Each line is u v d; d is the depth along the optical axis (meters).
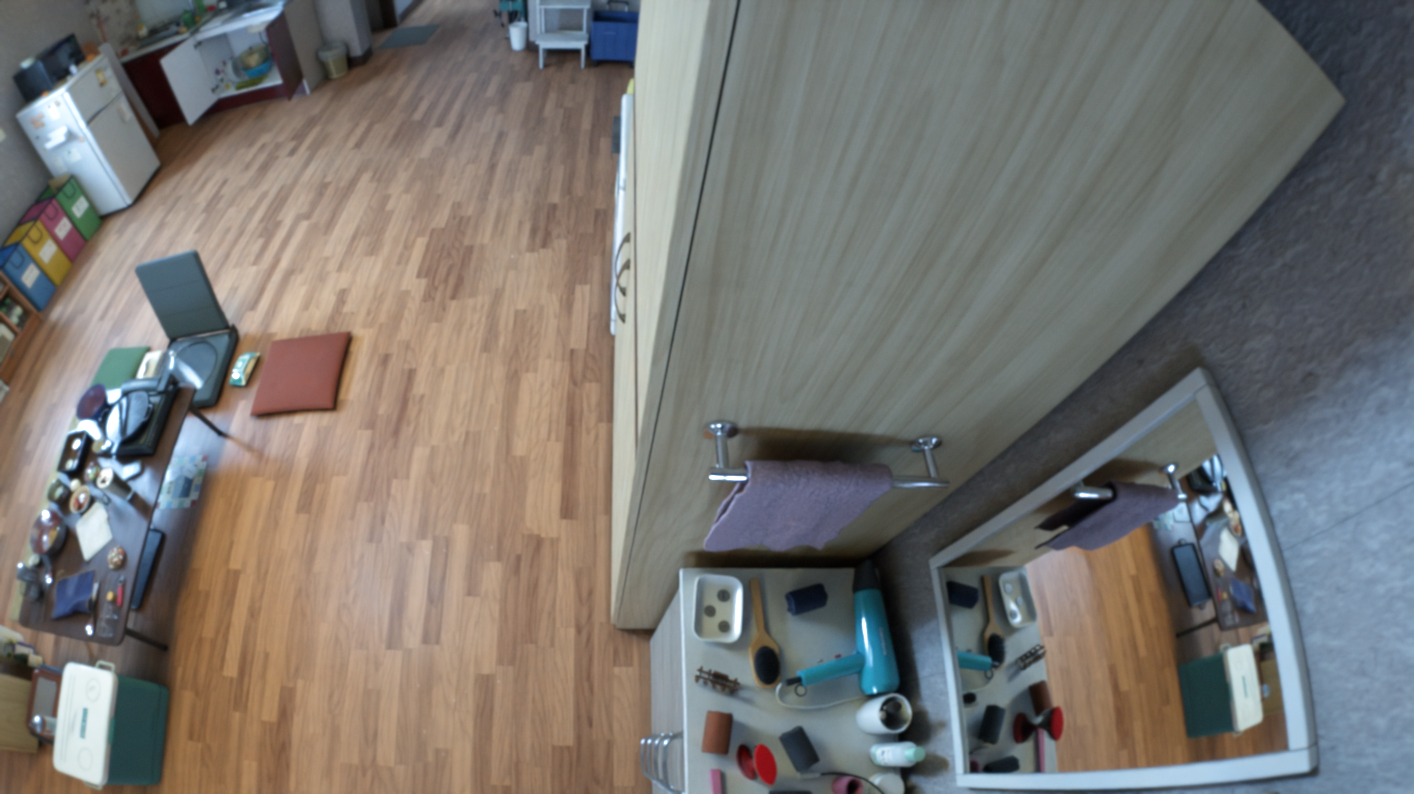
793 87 0.304
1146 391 0.496
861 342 0.555
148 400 1.652
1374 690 0.193
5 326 2.053
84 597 1.427
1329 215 0.212
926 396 0.642
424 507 2.051
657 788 1.523
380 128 3.114
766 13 0.256
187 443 2.072
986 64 0.262
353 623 1.852
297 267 2.526
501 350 2.369
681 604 1.121
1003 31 0.236
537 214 2.762
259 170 2.911
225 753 1.604
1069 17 0.210
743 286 0.488
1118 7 0.189
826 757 1.009
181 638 1.744
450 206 2.761
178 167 2.971
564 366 2.356
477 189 2.835
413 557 1.970
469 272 2.553
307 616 1.843
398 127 3.119
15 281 2.057
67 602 1.417
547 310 2.480
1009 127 0.303
